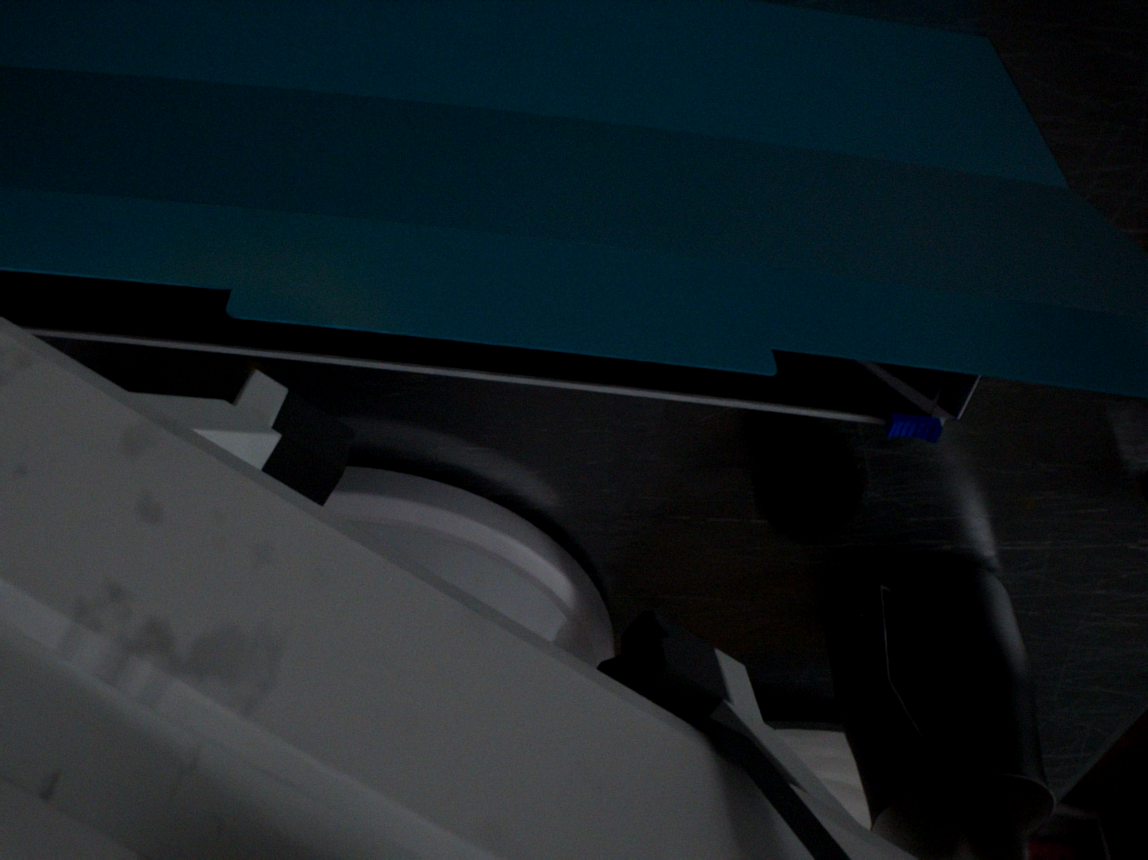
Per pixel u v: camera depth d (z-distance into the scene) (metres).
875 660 0.513
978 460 0.532
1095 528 0.555
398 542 0.552
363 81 0.348
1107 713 0.650
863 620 0.537
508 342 0.235
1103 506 0.545
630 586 0.605
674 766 0.111
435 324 0.237
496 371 0.407
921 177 0.332
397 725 0.093
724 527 0.572
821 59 0.378
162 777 0.079
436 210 0.273
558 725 0.106
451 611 0.112
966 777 0.582
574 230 0.270
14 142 0.289
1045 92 0.412
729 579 0.596
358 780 0.085
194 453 0.110
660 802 0.105
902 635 0.552
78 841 0.067
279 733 0.085
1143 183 0.432
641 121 0.345
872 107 0.362
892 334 0.249
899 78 0.375
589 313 0.244
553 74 0.358
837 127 0.352
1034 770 0.511
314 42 0.361
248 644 0.091
